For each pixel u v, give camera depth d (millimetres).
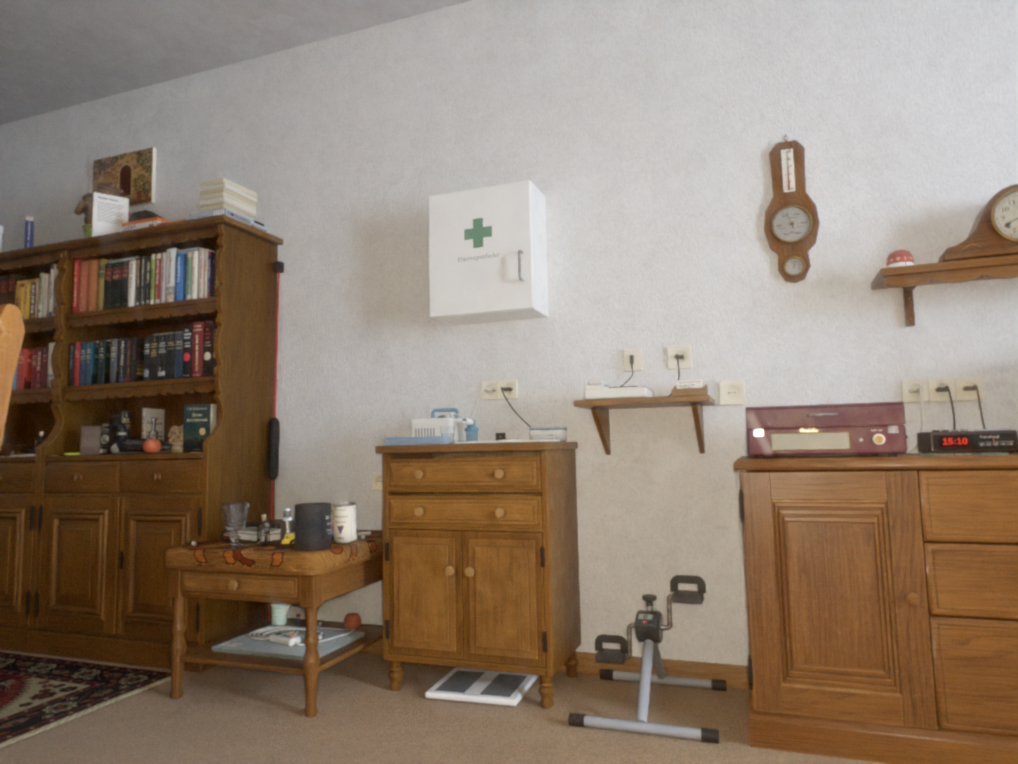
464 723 1958
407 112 2814
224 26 2886
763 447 1825
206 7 2760
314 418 2846
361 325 2804
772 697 1751
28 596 2788
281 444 2892
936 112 2143
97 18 2815
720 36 2396
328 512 2153
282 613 2575
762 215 2297
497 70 2687
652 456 2356
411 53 2831
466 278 2450
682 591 2055
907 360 2113
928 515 1666
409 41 2839
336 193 2902
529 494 2452
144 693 2262
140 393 2778
